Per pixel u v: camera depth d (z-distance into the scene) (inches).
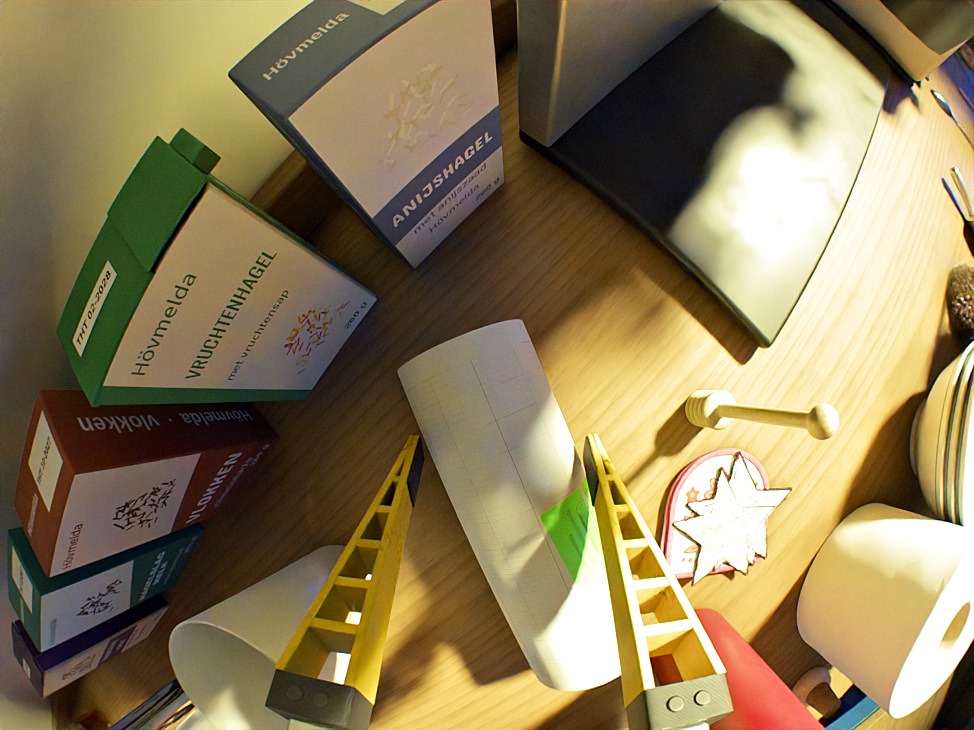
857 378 7.96
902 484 7.58
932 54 5.28
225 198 3.60
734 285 7.73
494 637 8.32
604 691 8.01
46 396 3.47
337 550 8.29
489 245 8.83
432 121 5.15
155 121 4.26
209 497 7.56
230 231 3.96
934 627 3.24
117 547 5.05
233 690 4.97
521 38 5.31
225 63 4.54
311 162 5.14
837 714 35.83
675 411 8.34
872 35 7.47
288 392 7.93
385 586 4.52
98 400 3.31
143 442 4.92
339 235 9.11
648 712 2.74
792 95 7.82
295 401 8.96
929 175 7.87
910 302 7.85
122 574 5.92
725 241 7.79
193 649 4.69
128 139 4.04
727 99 7.95
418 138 5.25
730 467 7.94
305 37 3.30
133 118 3.85
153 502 5.51
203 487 7.00
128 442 4.60
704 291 8.43
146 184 3.28
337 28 3.28
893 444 7.71
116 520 4.66
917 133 7.96
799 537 7.87
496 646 8.30
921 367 7.71
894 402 7.78
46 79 2.02
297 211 8.10
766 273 7.68
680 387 8.36
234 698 4.83
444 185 6.95
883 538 5.95
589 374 8.52
